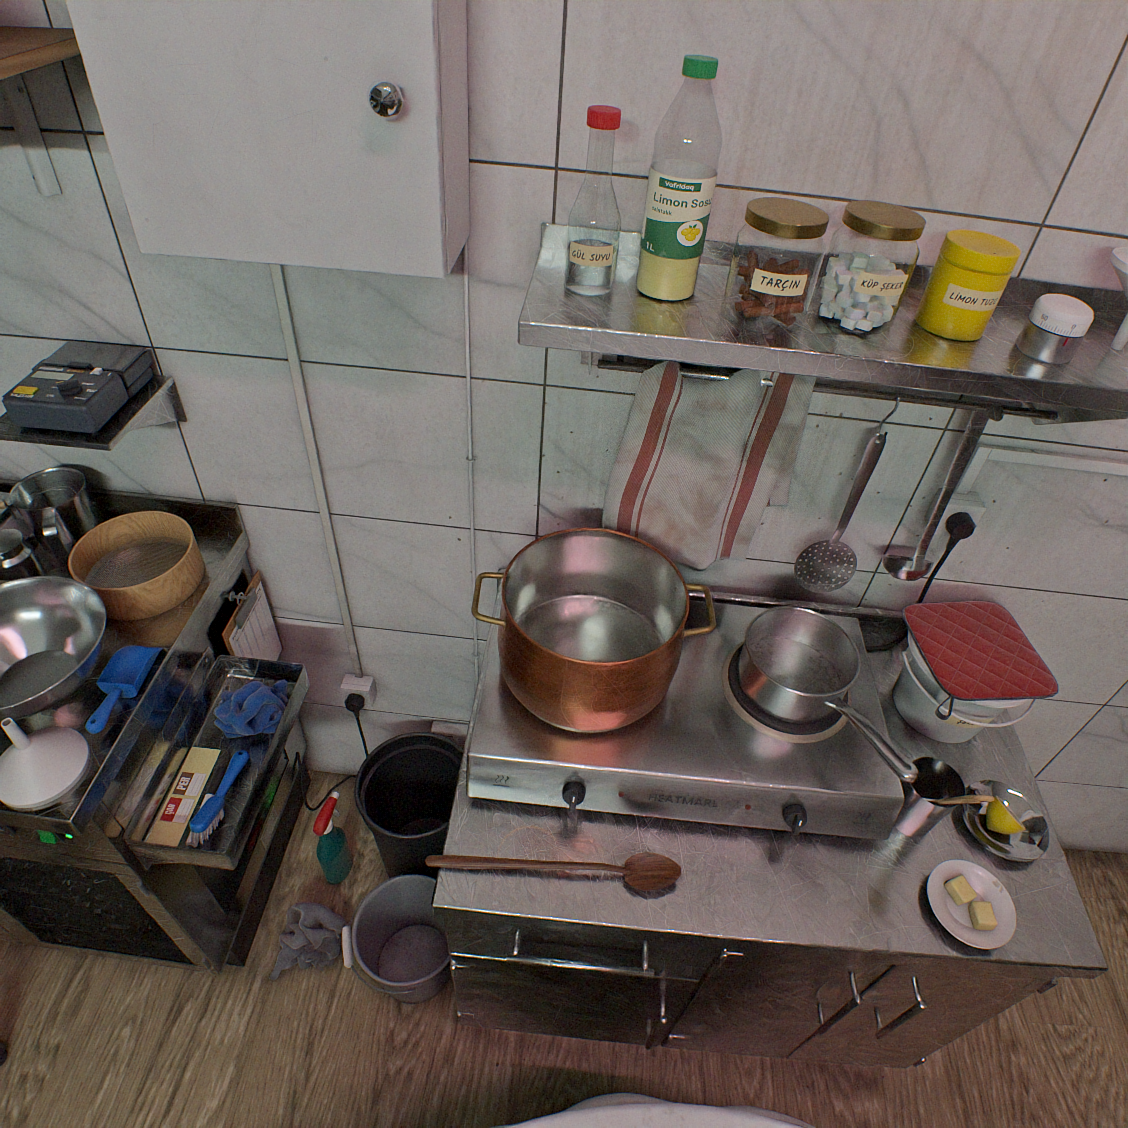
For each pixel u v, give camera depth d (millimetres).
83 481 1232
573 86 816
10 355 1118
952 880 973
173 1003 1503
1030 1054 1537
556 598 1179
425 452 1185
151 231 805
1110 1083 1500
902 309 881
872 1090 1476
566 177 884
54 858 1086
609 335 786
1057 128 798
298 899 1682
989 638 1126
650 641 1131
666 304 839
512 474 1201
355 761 1871
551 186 892
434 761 1676
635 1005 1217
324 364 1090
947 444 1093
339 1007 1526
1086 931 958
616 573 1150
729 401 953
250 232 798
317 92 698
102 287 1028
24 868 1152
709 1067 1492
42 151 901
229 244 809
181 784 1167
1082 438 1065
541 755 991
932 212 875
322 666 1604
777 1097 1459
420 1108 1406
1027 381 779
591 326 785
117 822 1033
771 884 983
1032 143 811
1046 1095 1481
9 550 1107
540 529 1278
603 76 807
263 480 1254
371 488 1246
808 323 831
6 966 1522
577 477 1194
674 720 1047
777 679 1090
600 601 1185
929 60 767
